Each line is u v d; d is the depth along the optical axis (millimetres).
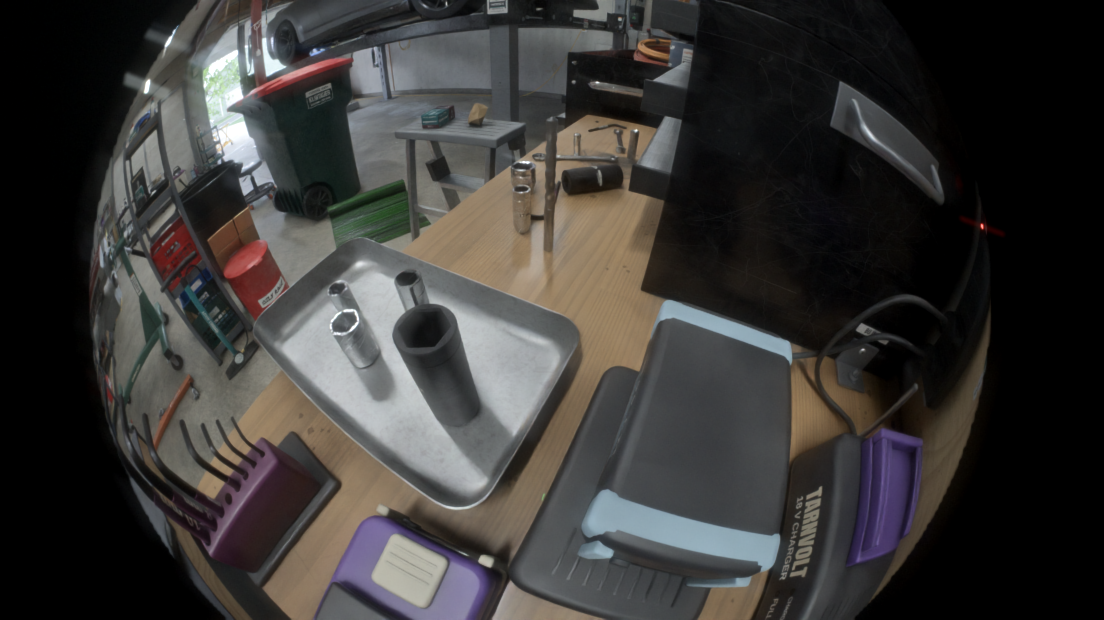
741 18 120
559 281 303
